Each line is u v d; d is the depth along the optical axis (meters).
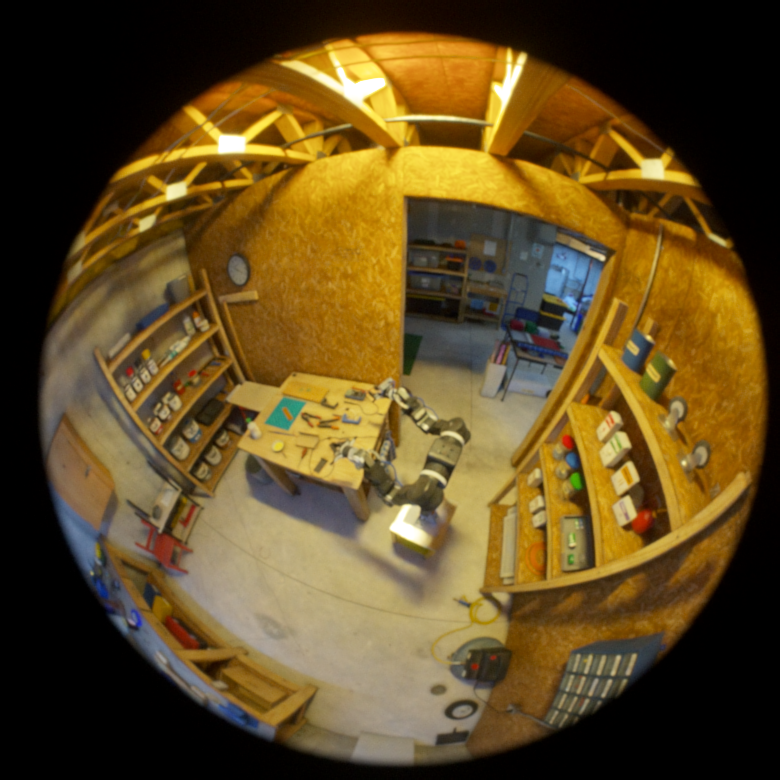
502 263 3.669
